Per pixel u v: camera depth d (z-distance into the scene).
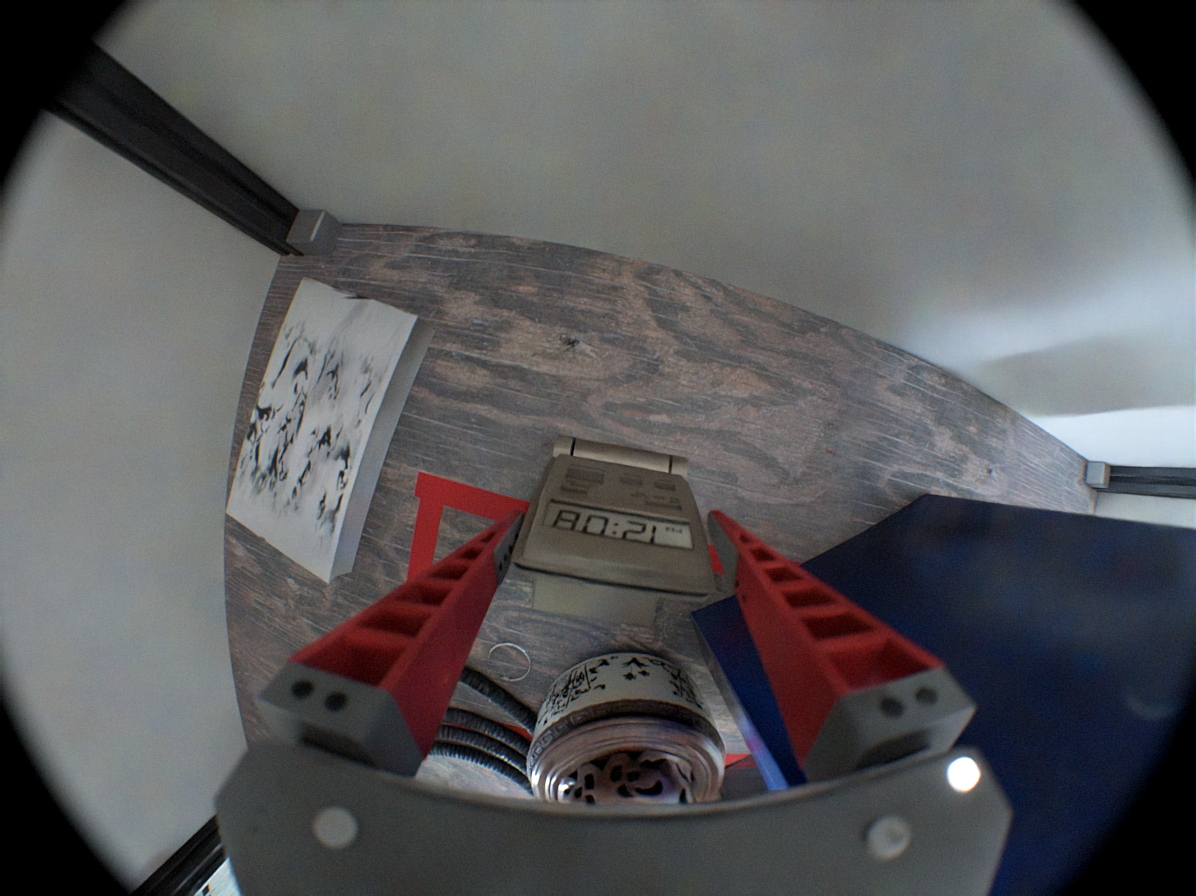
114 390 0.113
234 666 0.225
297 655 0.057
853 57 0.059
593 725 0.153
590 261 0.230
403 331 0.201
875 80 0.063
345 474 0.200
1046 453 0.230
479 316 0.230
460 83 0.102
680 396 0.229
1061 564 0.086
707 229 0.177
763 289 0.222
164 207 0.111
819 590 0.087
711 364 0.230
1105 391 0.121
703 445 0.229
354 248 0.230
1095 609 0.056
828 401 0.230
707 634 0.193
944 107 0.058
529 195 0.180
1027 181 0.060
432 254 0.230
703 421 0.229
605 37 0.078
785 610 0.080
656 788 0.190
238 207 0.151
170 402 0.161
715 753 0.151
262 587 0.227
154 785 0.094
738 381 0.230
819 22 0.053
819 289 0.198
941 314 0.165
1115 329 0.078
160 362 0.146
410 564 0.227
